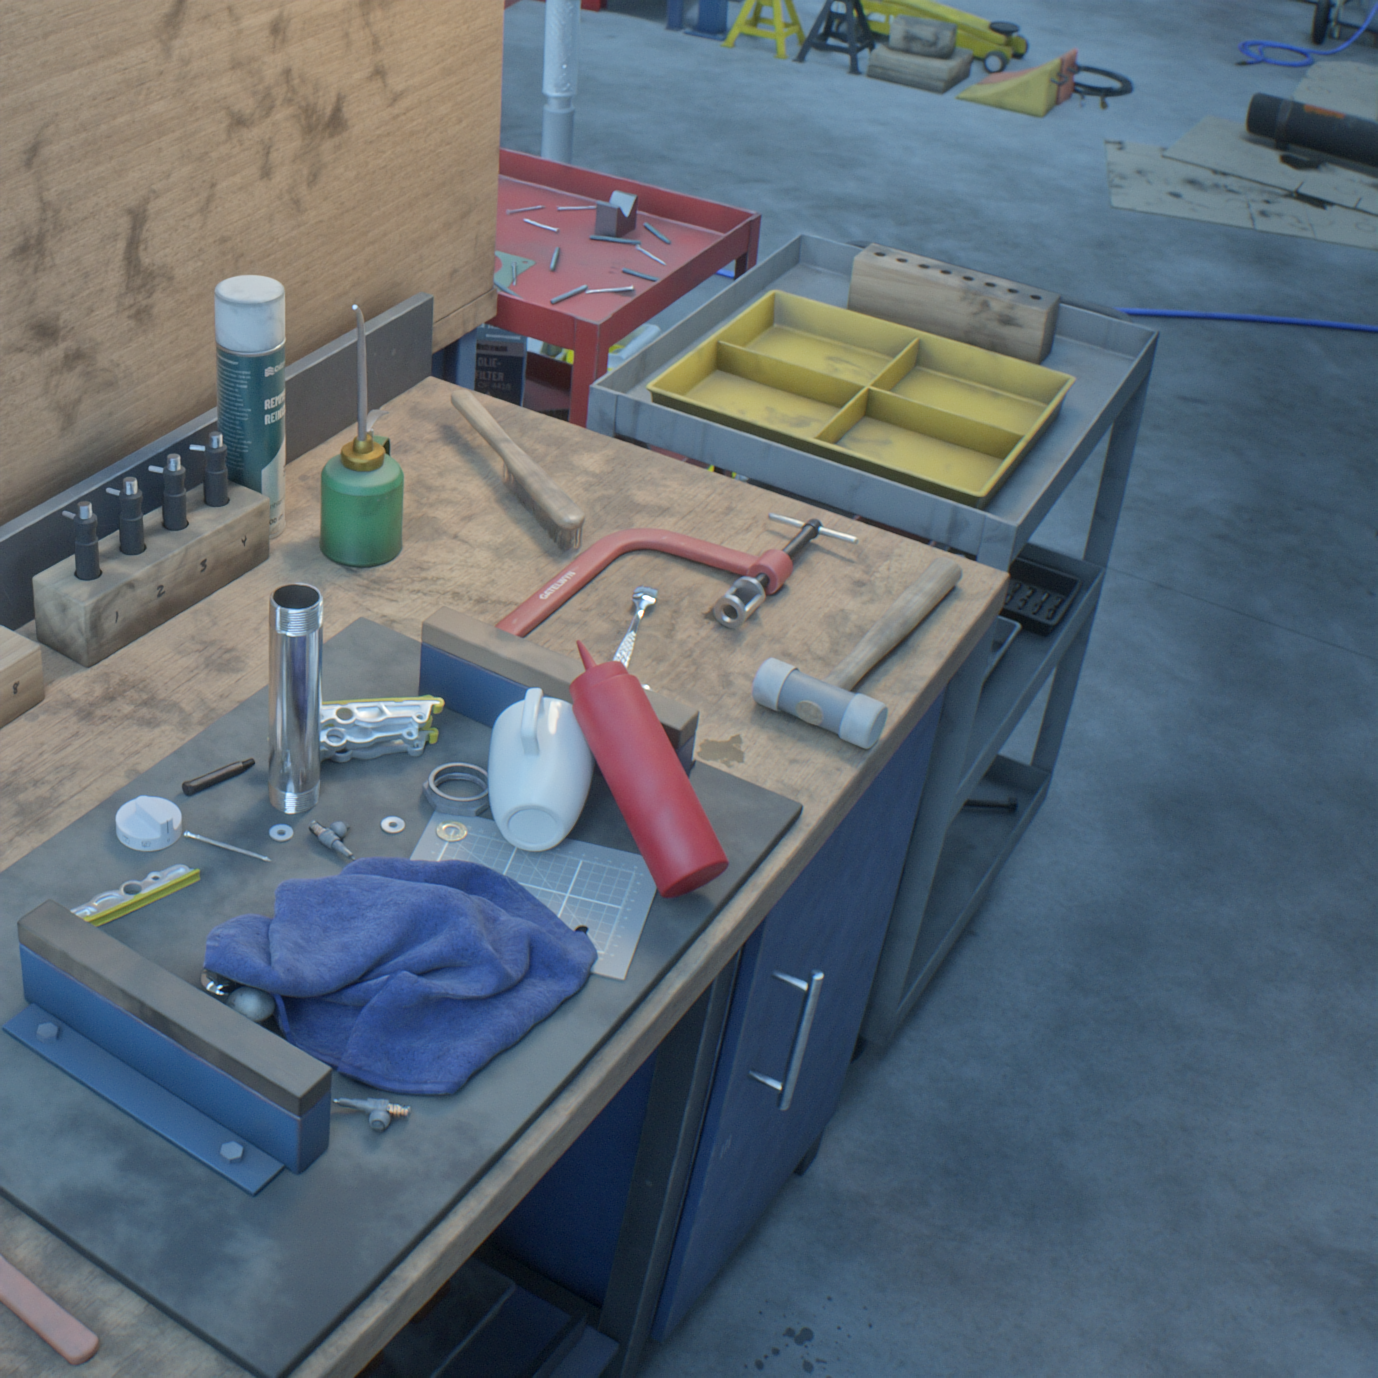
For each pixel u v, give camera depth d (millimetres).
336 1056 1164
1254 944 2237
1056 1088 2068
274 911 1301
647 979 1211
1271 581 3028
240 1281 1010
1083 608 2158
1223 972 2200
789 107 5462
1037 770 2376
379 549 1723
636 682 1339
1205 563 3101
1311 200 4655
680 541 1708
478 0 2019
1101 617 2980
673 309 4196
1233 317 3995
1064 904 2365
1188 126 5242
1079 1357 1708
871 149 5112
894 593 1633
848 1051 1860
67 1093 1152
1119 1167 1938
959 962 2292
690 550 1694
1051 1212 1896
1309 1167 1878
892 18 5965
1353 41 5866
